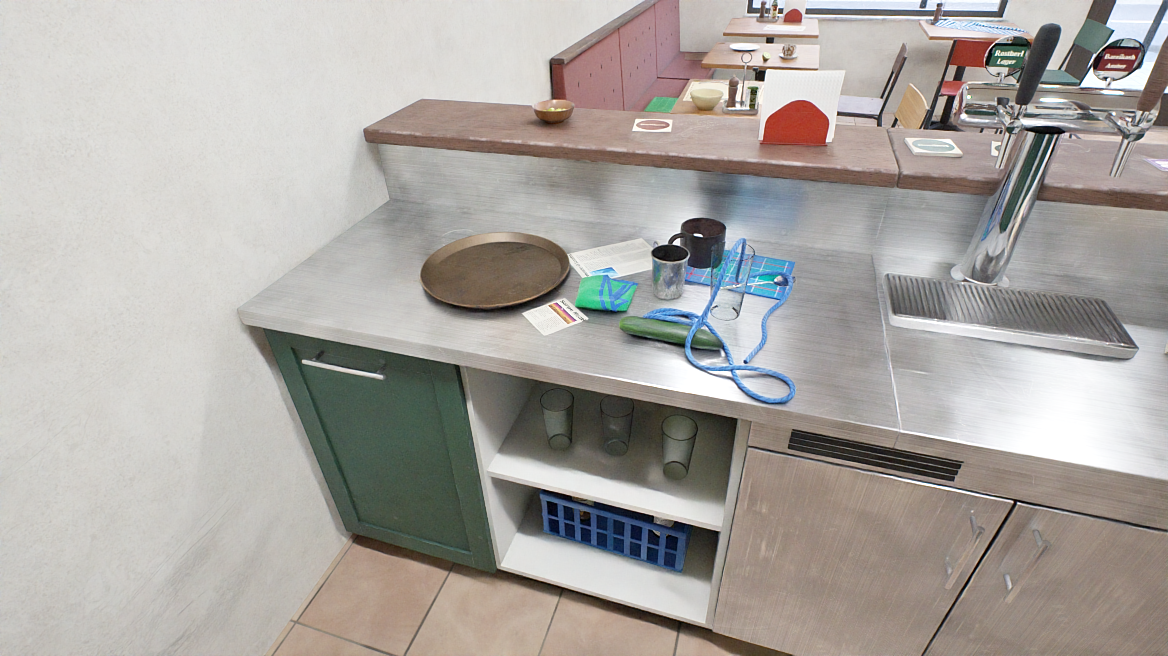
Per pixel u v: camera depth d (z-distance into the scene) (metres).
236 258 1.286
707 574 1.589
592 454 1.454
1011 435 0.919
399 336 1.176
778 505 1.143
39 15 0.884
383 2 1.614
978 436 0.920
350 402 1.394
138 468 1.145
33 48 0.883
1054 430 0.926
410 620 1.629
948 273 1.314
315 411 1.447
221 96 1.191
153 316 1.126
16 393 0.931
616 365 1.084
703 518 1.295
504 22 2.306
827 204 1.360
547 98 2.851
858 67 5.180
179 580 1.274
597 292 1.250
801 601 1.285
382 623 1.625
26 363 0.937
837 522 1.120
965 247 1.321
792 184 1.359
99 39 0.965
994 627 1.150
